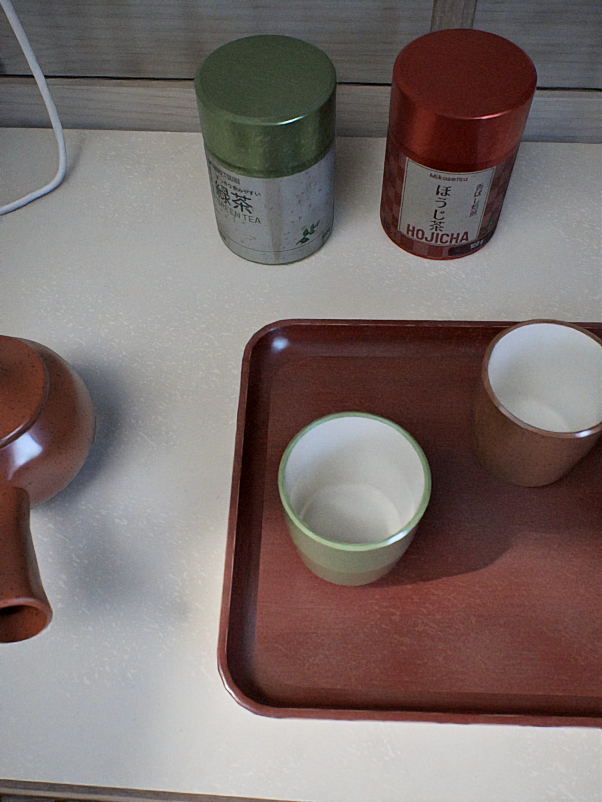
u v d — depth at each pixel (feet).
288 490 1.176
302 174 1.472
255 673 1.206
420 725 1.181
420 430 1.437
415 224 1.603
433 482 1.380
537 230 1.720
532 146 1.867
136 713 1.199
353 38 1.696
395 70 1.418
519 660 1.213
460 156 1.420
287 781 1.144
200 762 1.160
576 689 1.188
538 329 1.260
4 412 1.189
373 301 1.623
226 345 1.570
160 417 1.483
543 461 1.210
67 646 1.256
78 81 1.850
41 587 1.092
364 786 1.138
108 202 1.796
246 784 1.143
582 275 1.648
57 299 1.644
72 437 1.264
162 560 1.330
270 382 1.499
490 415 1.200
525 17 1.627
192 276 1.670
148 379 1.530
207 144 1.473
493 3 1.605
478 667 1.209
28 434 1.204
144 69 1.800
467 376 1.498
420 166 1.472
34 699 1.213
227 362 1.548
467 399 1.470
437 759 1.155
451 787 1.135
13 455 1.195
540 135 1.886
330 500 1.323
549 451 1.177
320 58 1.436
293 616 1.257
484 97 1.366
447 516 1.344
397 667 1.211
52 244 1.730
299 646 1.232
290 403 1.474
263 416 1.455
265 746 1.170
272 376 1.507
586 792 1.127
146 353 1.564
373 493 1.327
